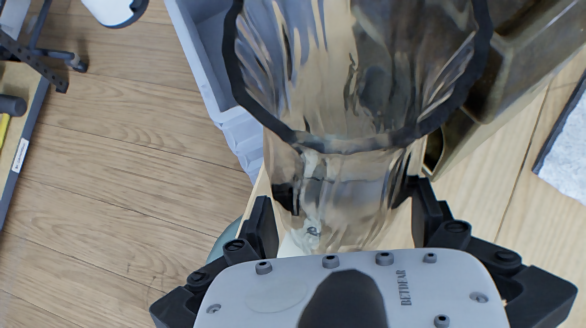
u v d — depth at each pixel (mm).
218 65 812
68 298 1232
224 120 579
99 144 1175
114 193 1167
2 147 1145
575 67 227
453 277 117
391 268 127
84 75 1182
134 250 1155
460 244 139
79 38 1182
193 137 1085
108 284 1186
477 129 179
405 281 120
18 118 1123
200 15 797
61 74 1208
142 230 1145
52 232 1240
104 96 1163
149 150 1126
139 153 1136
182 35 591
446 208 167
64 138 1213
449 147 209
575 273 237
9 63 1128
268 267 144
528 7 150
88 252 1202
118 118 1152
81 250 1210
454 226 148
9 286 1303
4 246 1303
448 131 198
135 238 1153
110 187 1170
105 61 1157
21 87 1116
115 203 1167
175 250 1117
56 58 1212
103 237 1184
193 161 1088
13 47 967
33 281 1271
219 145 1064
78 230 1210
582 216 233
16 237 1285
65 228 1224
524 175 243
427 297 112
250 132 665
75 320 1228
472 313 104
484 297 109
